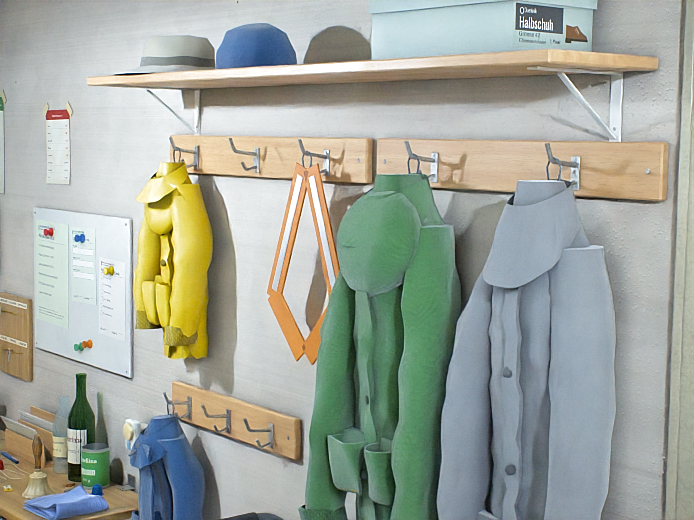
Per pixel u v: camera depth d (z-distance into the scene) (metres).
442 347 2.133
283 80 2.434
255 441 2.808
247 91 2.790
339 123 2.538
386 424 2.233
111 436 3.389
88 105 3.391
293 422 2.689
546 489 1.965
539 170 2.093
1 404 3.962
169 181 2.851
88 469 3.278
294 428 2.689
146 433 2.963
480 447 2.065
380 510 2.253
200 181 2.965
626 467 2.006
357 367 2.303
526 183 1.953
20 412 3.671
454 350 2.076
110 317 3.330
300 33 2.625
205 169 2.912
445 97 2.289
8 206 3.839
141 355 3.235
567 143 2.042
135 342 3.257
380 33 2.081
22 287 3.791
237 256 2.858
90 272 3.407
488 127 2.207
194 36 2.694
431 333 2.127
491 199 2.210
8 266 3.863
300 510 2.339
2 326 3.884
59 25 3.500
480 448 2.066
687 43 1.853
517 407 1.966
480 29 1.909
